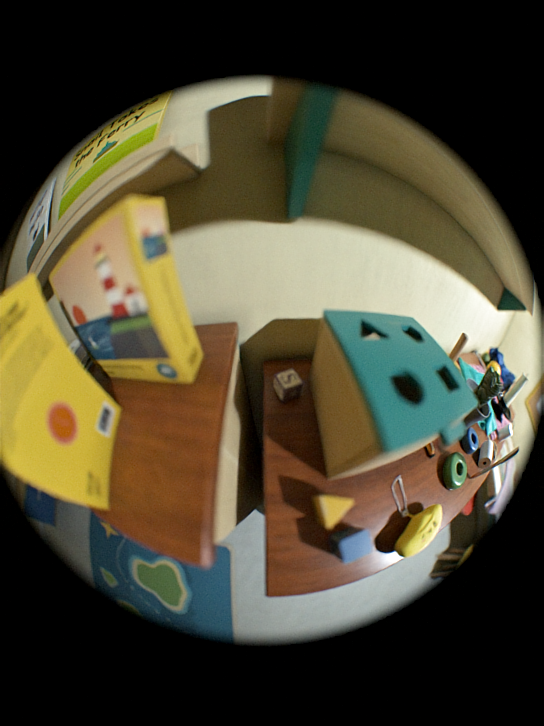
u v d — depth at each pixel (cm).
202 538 7.0
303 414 25.6
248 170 12.0
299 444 22.0
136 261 8.5
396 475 15.3
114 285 9.6
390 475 15.7
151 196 12.4
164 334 13.5
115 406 14.6
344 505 11.9
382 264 20.8
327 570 7.2
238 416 28.3
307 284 25.1
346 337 16.2
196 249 20.5
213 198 14.9
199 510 8.8
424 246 15.7
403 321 19.1
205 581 25.9
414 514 9.2
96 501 5.6
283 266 23.1
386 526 9.9
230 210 16.6
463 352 34.7
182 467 11.5
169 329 13.8
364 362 13.4
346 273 23.1
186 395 17.3
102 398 12.5
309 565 8.4
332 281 24.4
